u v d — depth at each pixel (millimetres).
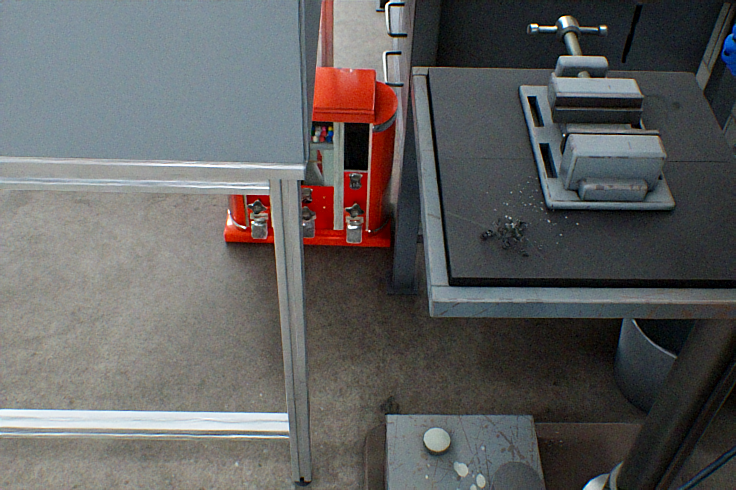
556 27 1048
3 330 1948
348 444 1772
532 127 955
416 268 2140
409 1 1724
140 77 950
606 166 853
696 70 1686
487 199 883
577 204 869
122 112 986
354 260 2151
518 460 1501
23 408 1802
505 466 1387
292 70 945
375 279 2107
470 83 1032
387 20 1808
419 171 944
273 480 1707
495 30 1607
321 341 1962
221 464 1727
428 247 846
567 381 1910
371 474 1655
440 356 1945
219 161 1043
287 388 1442
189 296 2043
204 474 1710
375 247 2187
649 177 866
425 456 1500
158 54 928
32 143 1019
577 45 1017
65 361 1893
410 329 1998
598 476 1649
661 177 901
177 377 1875
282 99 974
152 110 984
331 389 1869
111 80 953
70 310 1998
